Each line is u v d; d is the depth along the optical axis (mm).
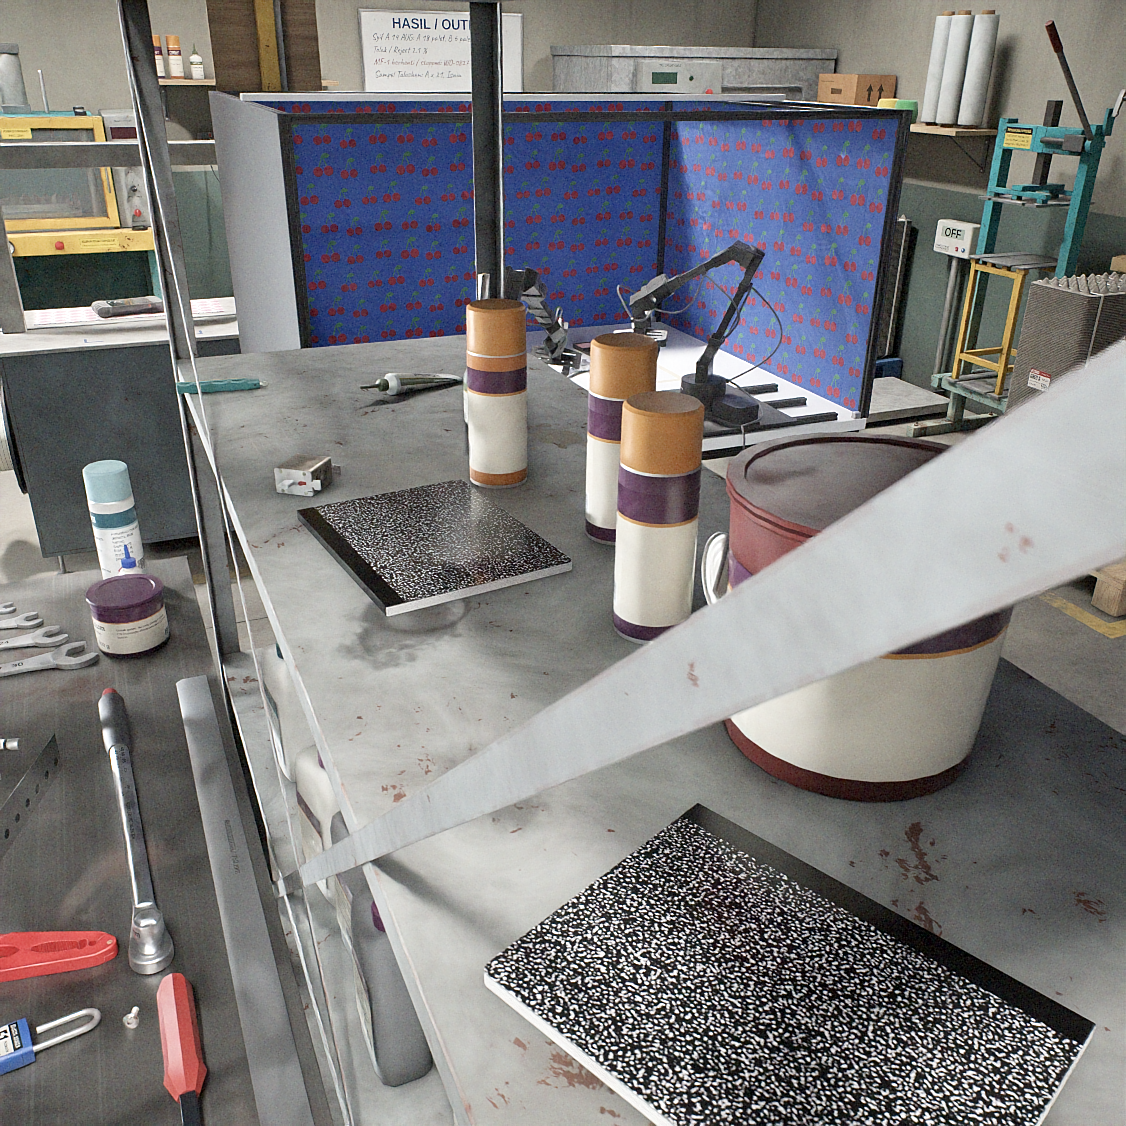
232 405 1456
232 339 3498
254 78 3218
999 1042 517
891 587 144
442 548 1022
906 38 5483
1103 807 697
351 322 3543
